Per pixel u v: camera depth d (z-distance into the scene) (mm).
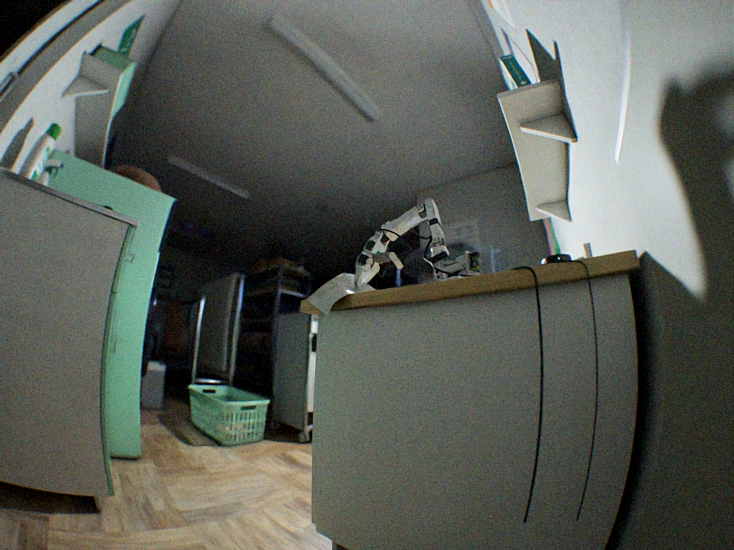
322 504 518
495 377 393
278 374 1784
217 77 1601
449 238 2812
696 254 121
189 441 1126
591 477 235
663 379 191
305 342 1677
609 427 247
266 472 981
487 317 429
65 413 352
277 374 1791
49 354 355
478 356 421
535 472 270
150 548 291
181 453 948
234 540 460
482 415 386
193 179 2950
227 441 1269
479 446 371
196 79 1570
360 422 527
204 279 5620
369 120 2153
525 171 746
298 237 4723
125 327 833
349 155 2663
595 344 281
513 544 259
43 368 330
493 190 2603
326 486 528
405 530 384
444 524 348
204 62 1429
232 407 1261
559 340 342
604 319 301
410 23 1237
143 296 921
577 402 296
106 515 315
